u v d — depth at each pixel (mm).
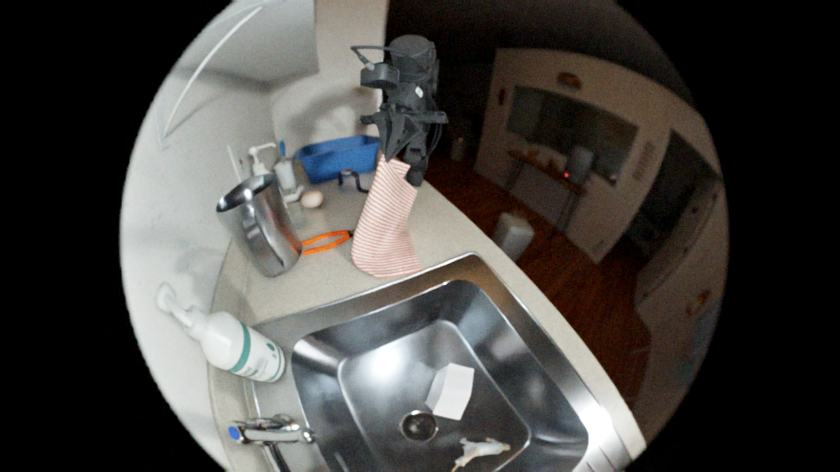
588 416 108
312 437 60
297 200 496
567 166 1513
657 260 1018
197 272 121
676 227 703
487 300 311
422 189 596
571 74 1017
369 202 297
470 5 925
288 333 211
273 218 236
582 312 1162
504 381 295
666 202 1398
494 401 288
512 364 269
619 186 1156
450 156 3947
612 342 870
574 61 897
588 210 1637
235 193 218
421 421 254
